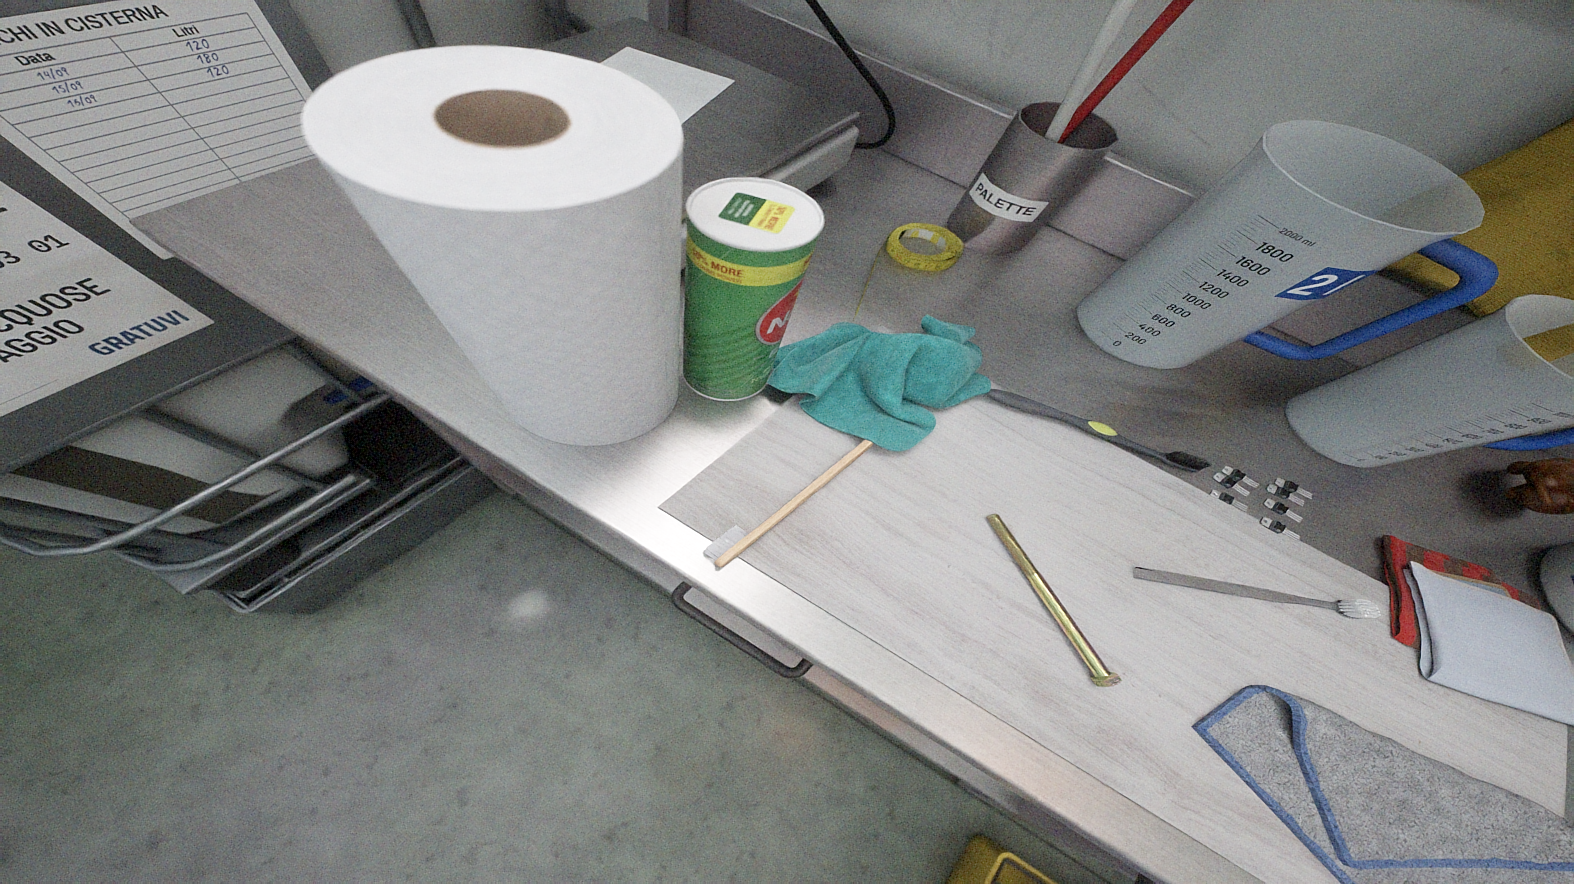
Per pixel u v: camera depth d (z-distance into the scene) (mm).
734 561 349
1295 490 433
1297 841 306
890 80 542
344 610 1082
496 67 207
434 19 508
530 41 598
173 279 483
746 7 560
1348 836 304
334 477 902
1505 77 359
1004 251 533
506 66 208
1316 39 389
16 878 837
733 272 266
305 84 448
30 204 385
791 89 505
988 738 316
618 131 197
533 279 202
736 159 440
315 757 959
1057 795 305
